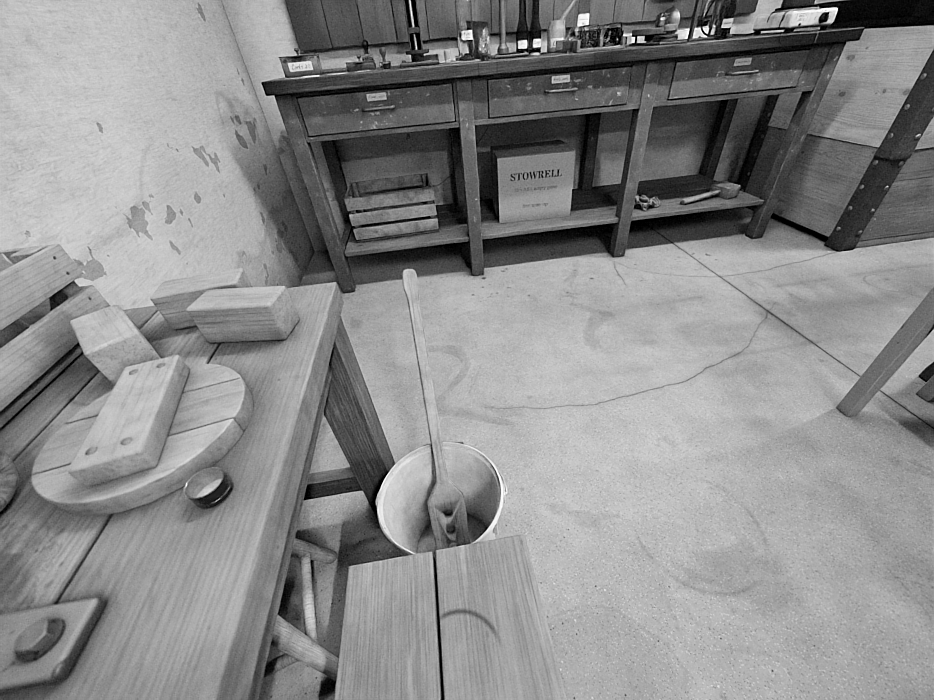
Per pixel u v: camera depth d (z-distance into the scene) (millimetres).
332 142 1872
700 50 1406
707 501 916
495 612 423
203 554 273
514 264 1972
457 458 815
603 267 1880
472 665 388
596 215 1887
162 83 1115
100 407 371
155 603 250
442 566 464
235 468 330
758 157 2201
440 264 2032
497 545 479
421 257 2118
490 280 1855
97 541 287
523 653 392
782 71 1522
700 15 1809
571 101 1478
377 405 1244
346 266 1767
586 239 2155
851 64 1667
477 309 1658
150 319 543
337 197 2034
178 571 265
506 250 2113
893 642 688
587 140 2044
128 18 1016
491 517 834
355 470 784
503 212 1862
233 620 240
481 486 826
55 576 268
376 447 747
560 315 1578
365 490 835
